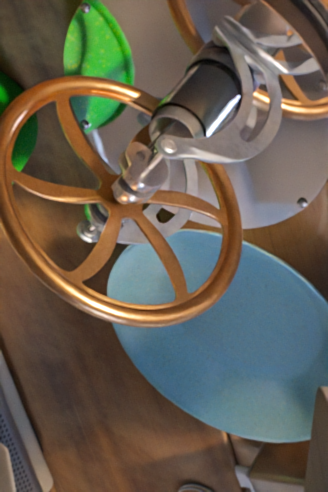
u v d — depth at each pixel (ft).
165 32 1.421
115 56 1.479
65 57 1.517
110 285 1.774
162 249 1.315
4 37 1.666
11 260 1.958
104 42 1.473
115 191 1.280
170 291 1.809
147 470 2.145
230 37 1.371
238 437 1.969
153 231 1.320
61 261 1.902
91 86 1.368
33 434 2.191
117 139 1.562
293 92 1.389
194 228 1.723
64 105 1.341
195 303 1.293
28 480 2.180
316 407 0.661
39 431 2.228
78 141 1.326
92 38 1.478
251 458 1.987
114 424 2.106
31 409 2.196
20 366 2.129
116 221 1.301
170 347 1.859
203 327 1.824
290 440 1.797
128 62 1.475
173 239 1.694
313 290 1.587
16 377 2.155
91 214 1.326
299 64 1.362
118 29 1.451
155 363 1.863
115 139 1.564
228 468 2.032
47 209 1.842
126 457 2.150
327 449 0.610
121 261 1.733
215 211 1.380
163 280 1.793
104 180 1.319
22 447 2.155
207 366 1.861
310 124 1.406
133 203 1.286
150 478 2.156
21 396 2.185
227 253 1.356
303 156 1.440
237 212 1.386
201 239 1.685
